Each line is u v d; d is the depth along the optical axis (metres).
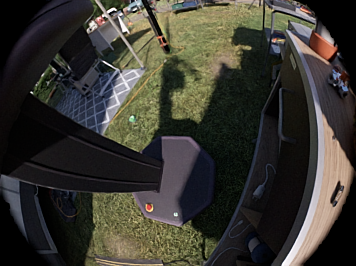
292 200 0.110
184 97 1.143
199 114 1.006
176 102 1.131
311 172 0.083
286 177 0.155
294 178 0.129
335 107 0.079
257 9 1.761
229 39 1.369
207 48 1.390
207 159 0.590
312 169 0.083
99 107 1.628
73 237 0.847
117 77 1.847
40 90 4.693
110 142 0.329
